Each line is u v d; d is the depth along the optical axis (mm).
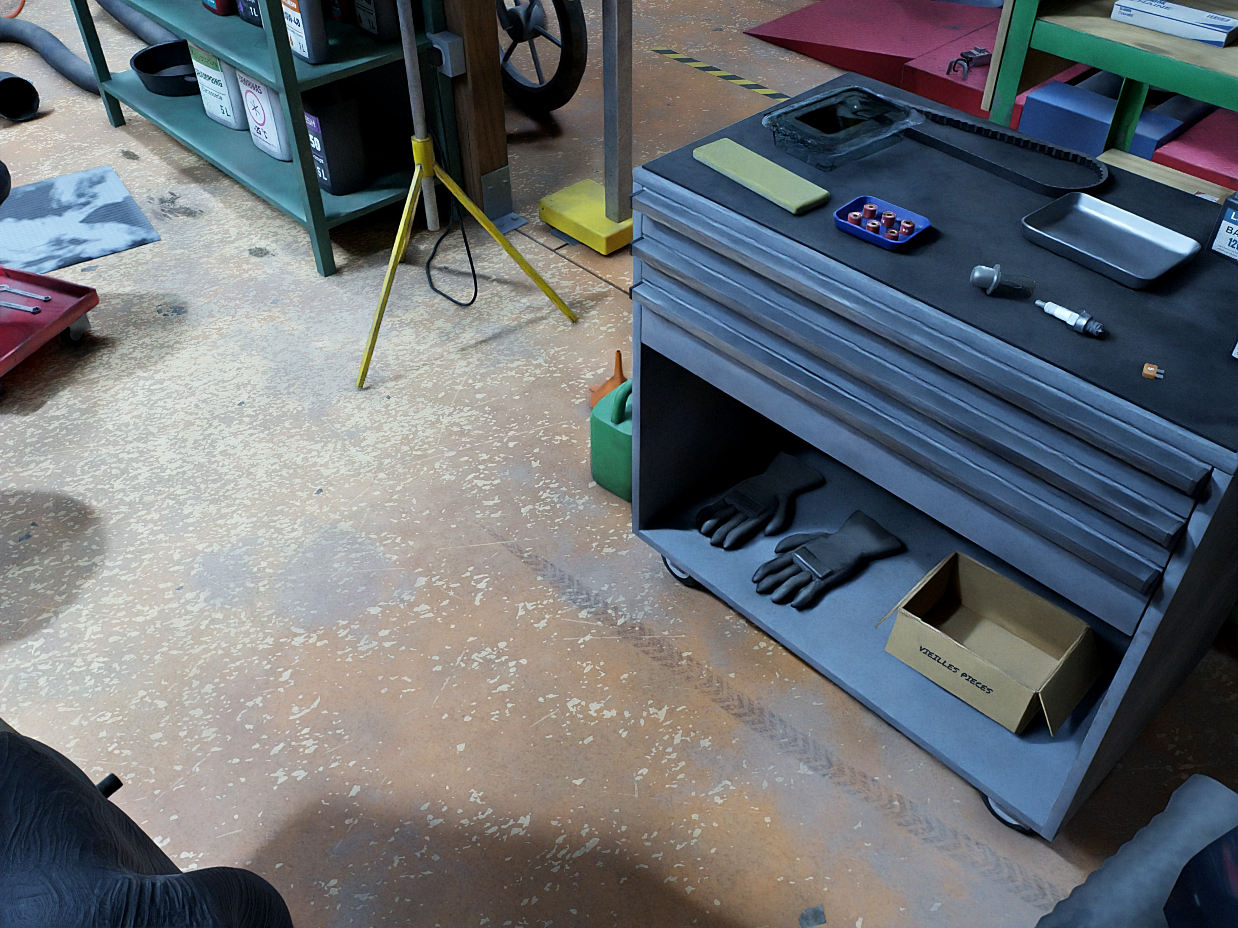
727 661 1835
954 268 1249
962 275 1238
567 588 1956
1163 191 1382
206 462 2207
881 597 1756
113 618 1905
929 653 1593
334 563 2001
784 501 1886
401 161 2872
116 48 3805
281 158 2862
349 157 2684
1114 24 1533
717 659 1838
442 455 2222
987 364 1157
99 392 2376
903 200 1366
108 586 1960
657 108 3440
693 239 1379
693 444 1856
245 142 2955
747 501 1876
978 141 1487
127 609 1920
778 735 1727
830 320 1304
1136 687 1284
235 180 3090
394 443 2249
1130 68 1491
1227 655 1844
